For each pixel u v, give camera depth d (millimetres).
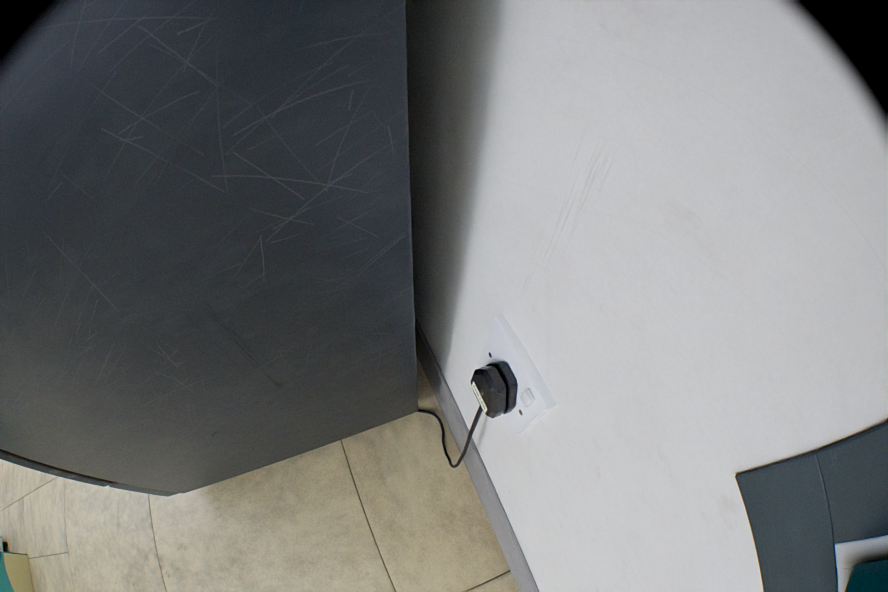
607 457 154
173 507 502
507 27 70
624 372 123
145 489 367
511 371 230
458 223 238
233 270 146
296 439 437
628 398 125
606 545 171
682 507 98
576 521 210
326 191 130
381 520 524
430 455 579
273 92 71
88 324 105
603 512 169
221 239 124
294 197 125
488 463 426
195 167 83
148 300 125
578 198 107
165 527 478
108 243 81
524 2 51
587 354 147
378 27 59
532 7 51
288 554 486
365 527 517
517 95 100
